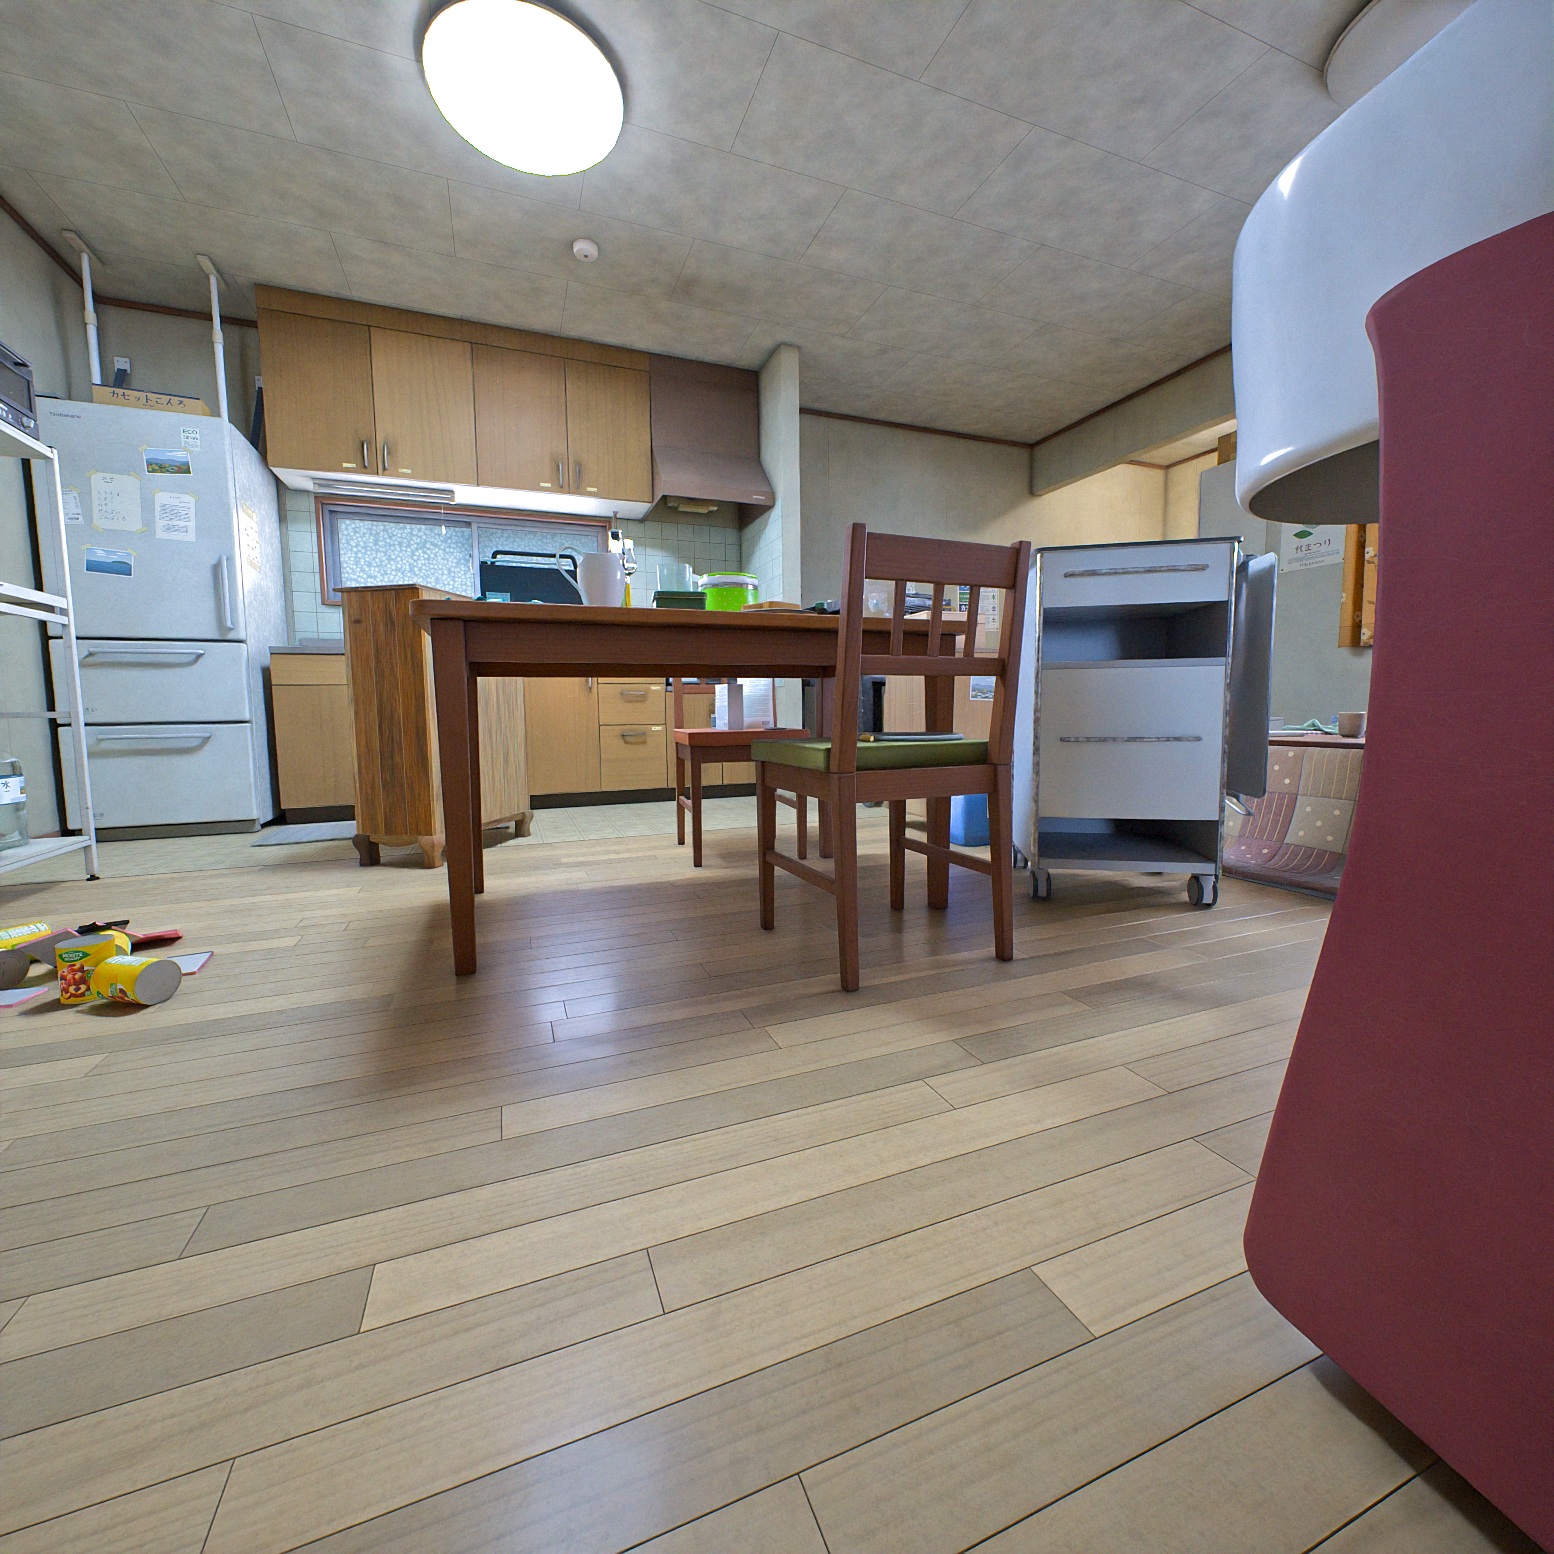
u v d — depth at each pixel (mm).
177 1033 1083
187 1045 1043
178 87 2078
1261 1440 465
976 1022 1085
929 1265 615
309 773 3082
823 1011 1131
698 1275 607
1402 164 512
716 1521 423
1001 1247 634
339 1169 755
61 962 1192
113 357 3150
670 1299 583
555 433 3513
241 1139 810
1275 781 2116
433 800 2198
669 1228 662
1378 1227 450
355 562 3643
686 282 3060
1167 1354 528
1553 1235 365
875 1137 798
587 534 4014
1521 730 371
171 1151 790
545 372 3475
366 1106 875
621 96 2090
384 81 2067
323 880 2068
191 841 2740
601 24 1904
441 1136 811
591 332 3454
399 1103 881
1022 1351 532
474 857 1880
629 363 3619
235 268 2923
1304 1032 495
